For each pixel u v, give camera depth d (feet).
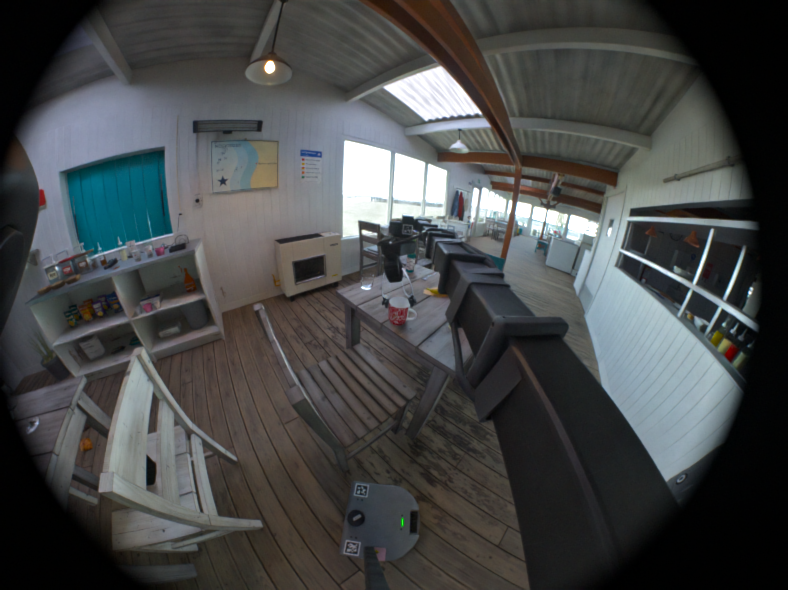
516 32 1.599
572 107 2.943
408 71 4.053
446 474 2.130
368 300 3.006
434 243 0.994
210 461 1.763
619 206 4.300
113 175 2.178
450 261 0.693
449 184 14.423
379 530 1.150
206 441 1.503
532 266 13.250
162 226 3.977
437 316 2.656
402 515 1.344
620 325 3.037
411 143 9.991
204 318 4.668
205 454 1.549
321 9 1.990
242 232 5.870
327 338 5.542
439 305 2.934
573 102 2.728
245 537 0.844
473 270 0.577
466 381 0.349
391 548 0.913
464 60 2.025
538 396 0.170
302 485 1.899
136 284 3.192
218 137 4.079
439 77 4.486
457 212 15.577
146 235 3.647
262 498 1.518
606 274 4.959
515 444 0.172
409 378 4.303
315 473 2.140
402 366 4.673
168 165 3.302
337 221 8.580
